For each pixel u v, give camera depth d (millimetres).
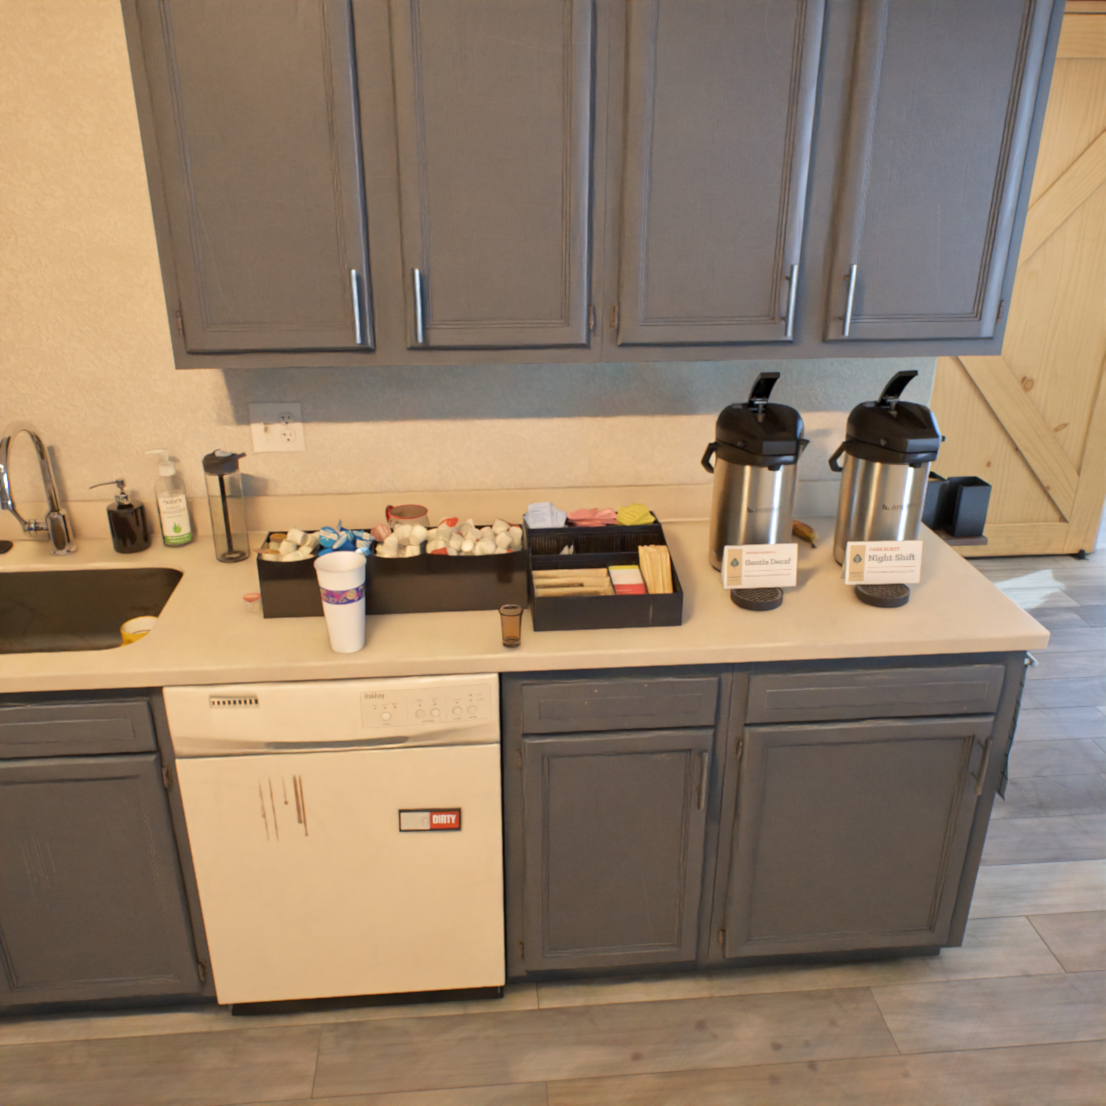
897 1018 2167
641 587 1909
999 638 1862
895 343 1968
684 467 2361
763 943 2144
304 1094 1996
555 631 1871
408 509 2155
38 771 1818
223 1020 2159
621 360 1935
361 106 1718
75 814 1873
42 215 2024
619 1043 2107
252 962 2023
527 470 2331
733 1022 2157
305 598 1906
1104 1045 2105
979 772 1965
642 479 2364
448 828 1924
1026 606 4019
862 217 1851
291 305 1830
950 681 1913
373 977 2067
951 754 1992
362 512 2321
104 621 2207
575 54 1695
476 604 1942
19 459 2219
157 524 2290
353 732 1800
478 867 1975
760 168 1804
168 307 1824
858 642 1840
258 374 2189
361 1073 2039
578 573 1961
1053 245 3921
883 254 1885
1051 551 4452
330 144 1726
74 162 1990
